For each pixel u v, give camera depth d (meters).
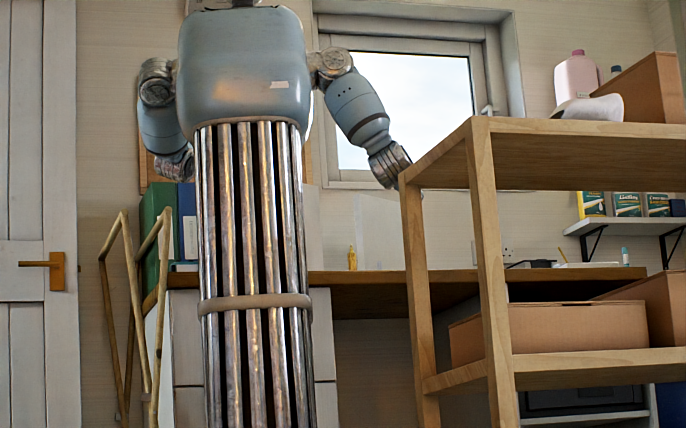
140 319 3.068
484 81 4.480
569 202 4.272
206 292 2.511
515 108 4.377
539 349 2.086
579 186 2.514
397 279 3.313
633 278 3.555
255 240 2.518
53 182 3.506
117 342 3.642
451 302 3.702
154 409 2.996
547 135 2.133
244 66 2.587
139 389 3.627
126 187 3.775
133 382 3.627
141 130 2.941
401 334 3.943
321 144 4.168
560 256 4.205
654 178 2.495
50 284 3.424
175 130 2.922
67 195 3.510
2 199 3.457
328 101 2.843
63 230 3.480
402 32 4.383
